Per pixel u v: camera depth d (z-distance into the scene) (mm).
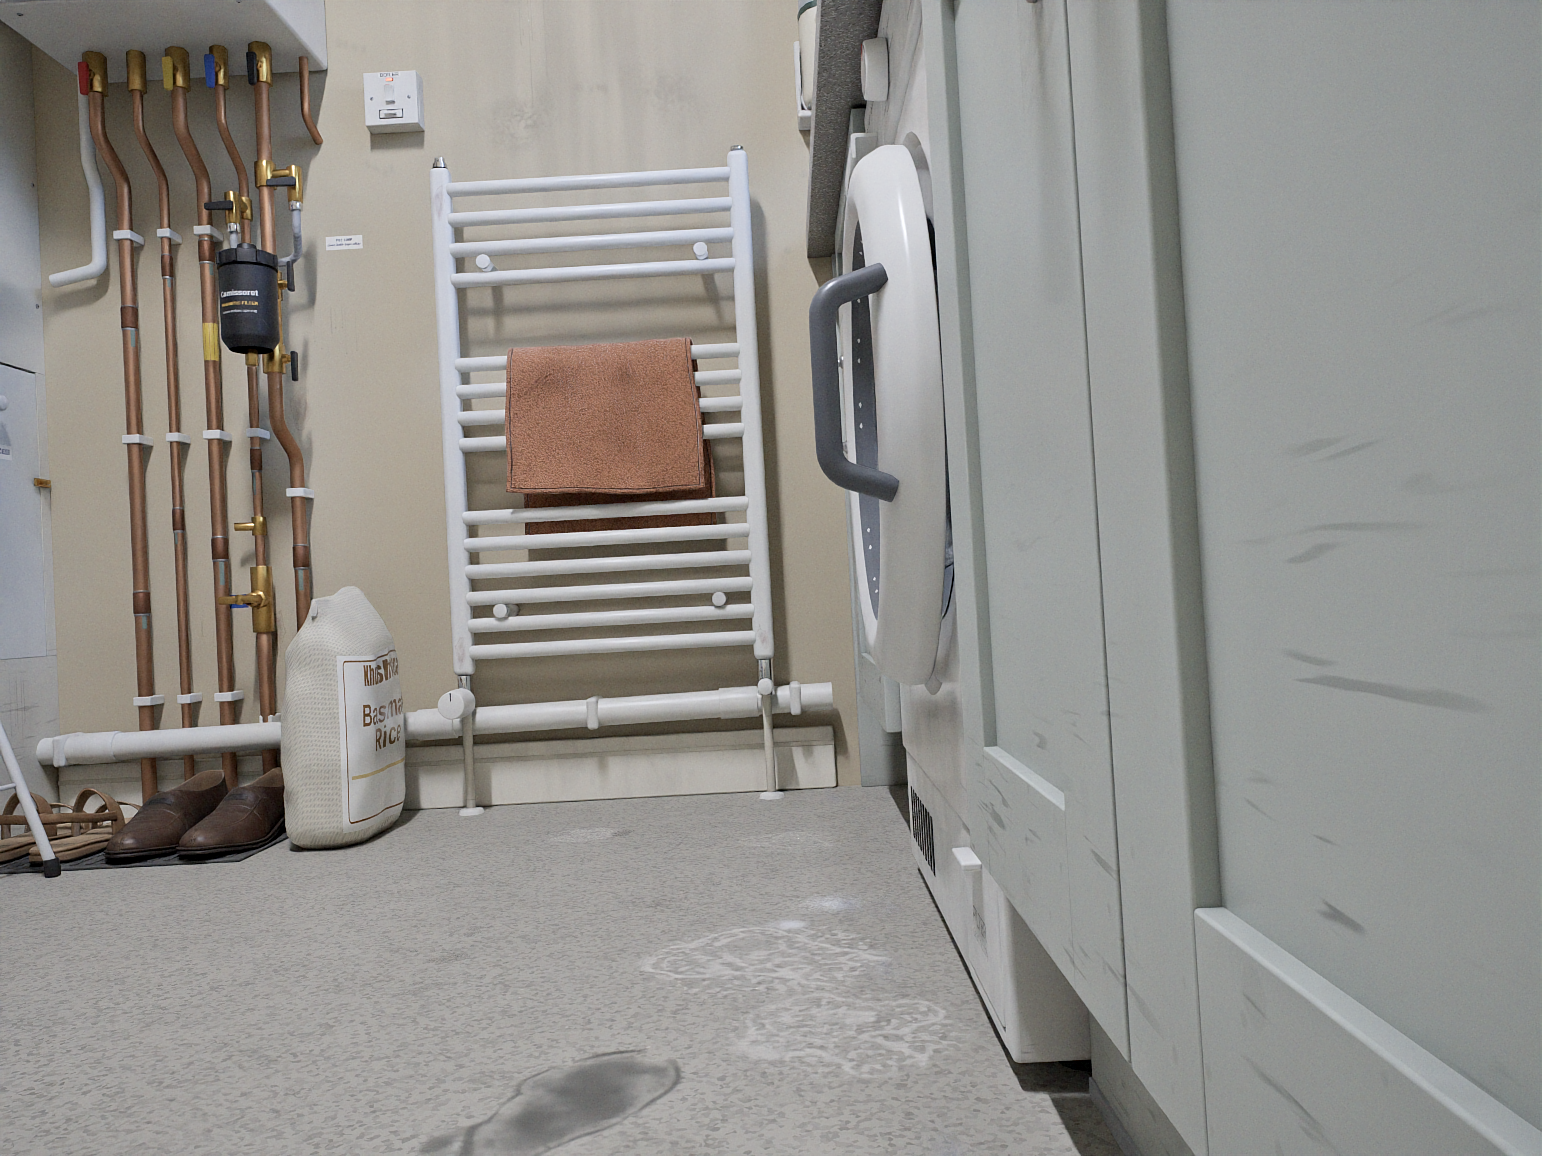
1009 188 533
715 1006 908
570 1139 693
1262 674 276
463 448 1855
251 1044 881
